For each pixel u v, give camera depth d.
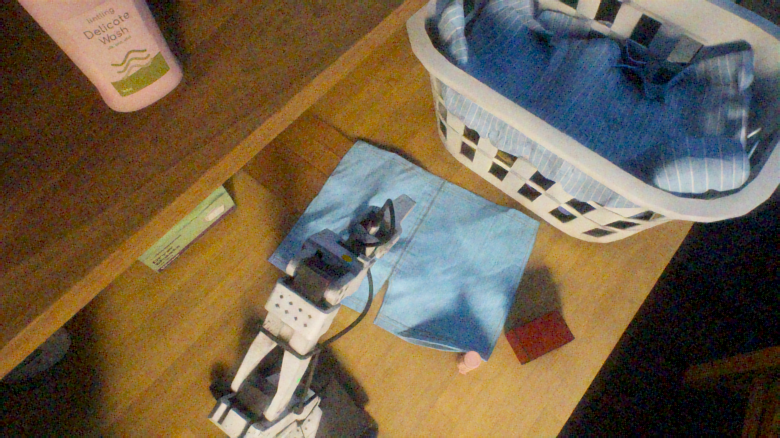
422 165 0.851
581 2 0.773
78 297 0.357
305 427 0.641
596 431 1.588
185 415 0.681
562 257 0.781
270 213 0.811
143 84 0.393
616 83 0.767
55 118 0.407
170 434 0.671
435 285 0.753
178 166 0.388
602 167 0.551
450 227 0.797
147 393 0.693
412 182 0.826
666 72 0.771
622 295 0.755
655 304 1.764
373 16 0.457
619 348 1.699
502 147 0.689
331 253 0.420
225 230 0.798
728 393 1.638
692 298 1.774
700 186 0.529
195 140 0.399
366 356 0.715
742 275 1.811
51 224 0.367
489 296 0.749
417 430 0.674
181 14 0.457
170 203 0.375
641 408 1.617
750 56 0.641
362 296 0.749
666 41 0.728
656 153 0.575
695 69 0.706
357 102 0.907
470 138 0.772
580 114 0.698
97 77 0.368
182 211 0.392
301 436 0.632
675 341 1.709
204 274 0.767
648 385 1.648
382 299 0.751
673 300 1.771
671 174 0.534
